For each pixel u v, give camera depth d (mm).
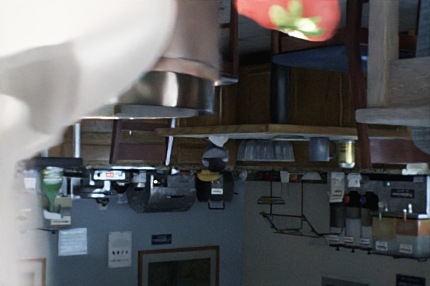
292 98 5871
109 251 6376
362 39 2851
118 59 144
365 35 2861
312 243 6153
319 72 5665
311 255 6563
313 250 6547
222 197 6466
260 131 2900
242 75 6349
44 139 146
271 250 6939
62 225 5799
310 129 2985
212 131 3130
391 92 1515
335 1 213
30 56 129
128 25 144
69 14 137
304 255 6626
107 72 144
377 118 1506
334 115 5551
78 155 3754
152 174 6139
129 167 5739
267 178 6424
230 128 3040
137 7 146
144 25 147
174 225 6772
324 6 210
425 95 1454
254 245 7114
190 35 243
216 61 259
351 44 2820
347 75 5457
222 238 7092
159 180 6139
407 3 4301
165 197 6194
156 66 234
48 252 6054
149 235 6616
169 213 6742
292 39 3060
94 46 138
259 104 6154
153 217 6642
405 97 1489
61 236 6117
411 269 5779
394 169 5099
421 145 1868
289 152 3531
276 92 3364
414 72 1474
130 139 5769
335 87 5551
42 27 131
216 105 6259
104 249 6353
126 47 144
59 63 134
